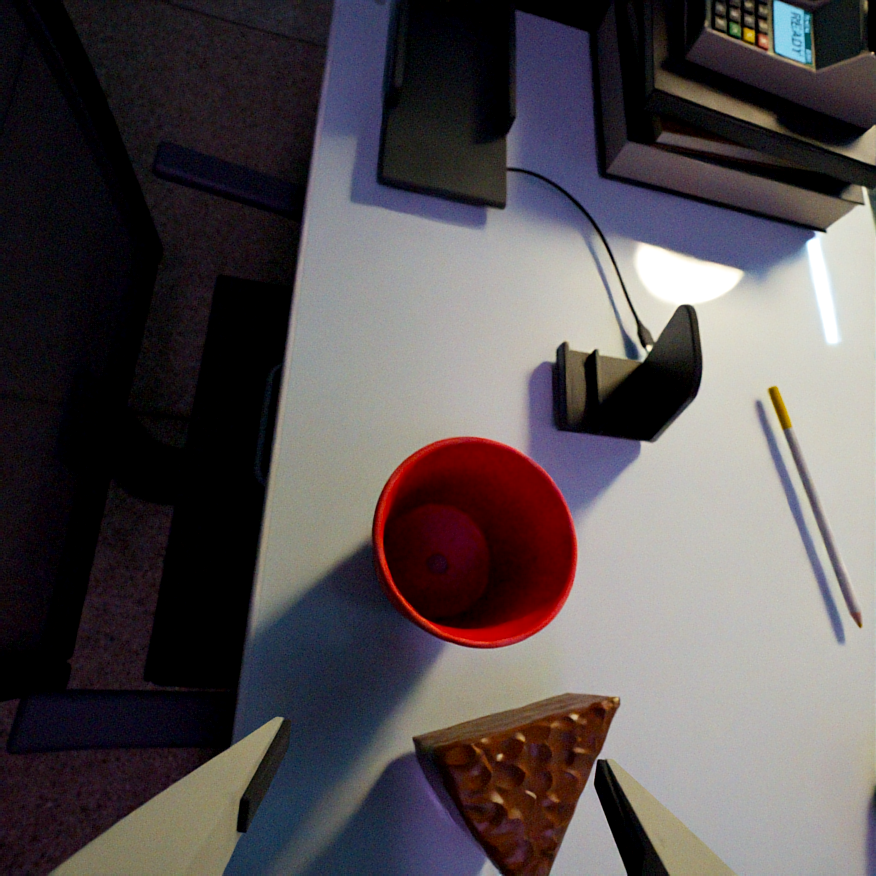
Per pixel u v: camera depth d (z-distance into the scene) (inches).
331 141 19.30
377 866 13.38
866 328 23.42
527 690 15.52
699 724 16.48
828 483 20.42
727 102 19.81
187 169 23.48
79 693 17.31
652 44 19.74
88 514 22.72
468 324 18.54
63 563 21.24
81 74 18.67
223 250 49.63
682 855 4.45
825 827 16.53
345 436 16.34
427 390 17.45
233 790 4.54
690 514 18.54
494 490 14.46
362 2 21.63
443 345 18.07
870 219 25.68
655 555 17.76
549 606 12.33
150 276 26.59
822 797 16.78
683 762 16.03
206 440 26.61
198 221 49.84
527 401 18.24
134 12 54.61
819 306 23.07
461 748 12.03
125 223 24.98
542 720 12.70
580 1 24.48
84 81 18.88
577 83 23.34
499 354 18.50
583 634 16.40
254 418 27.49
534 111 22.20
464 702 15.01
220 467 26.41
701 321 21.16
